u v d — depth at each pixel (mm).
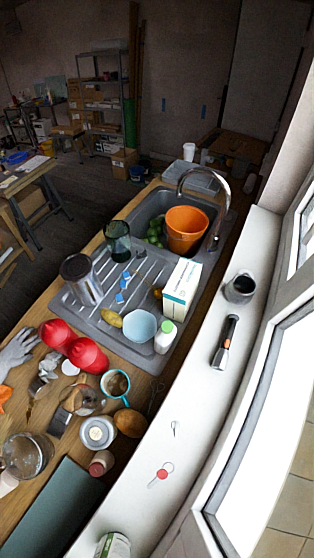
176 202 1189
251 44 1124
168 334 545
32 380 604
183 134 2653
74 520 364
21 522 339
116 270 857
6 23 1892
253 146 1594
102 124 2909
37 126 3382
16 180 1508
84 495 409
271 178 726
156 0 1367
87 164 3134
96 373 581
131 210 1063
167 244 1155
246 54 1207
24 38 2182
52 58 2388
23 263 2007
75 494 409
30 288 1841
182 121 2505
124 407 572
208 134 1721
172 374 629
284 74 1187
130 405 538
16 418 530
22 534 318
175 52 1807
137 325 715
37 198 2211
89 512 390
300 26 841
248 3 873
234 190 1185
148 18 1566
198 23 1446
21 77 2873
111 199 2567
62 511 376
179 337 694
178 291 603
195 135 2581
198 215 1062
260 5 849
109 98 2670
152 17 1544
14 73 2840
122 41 1897
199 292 791
